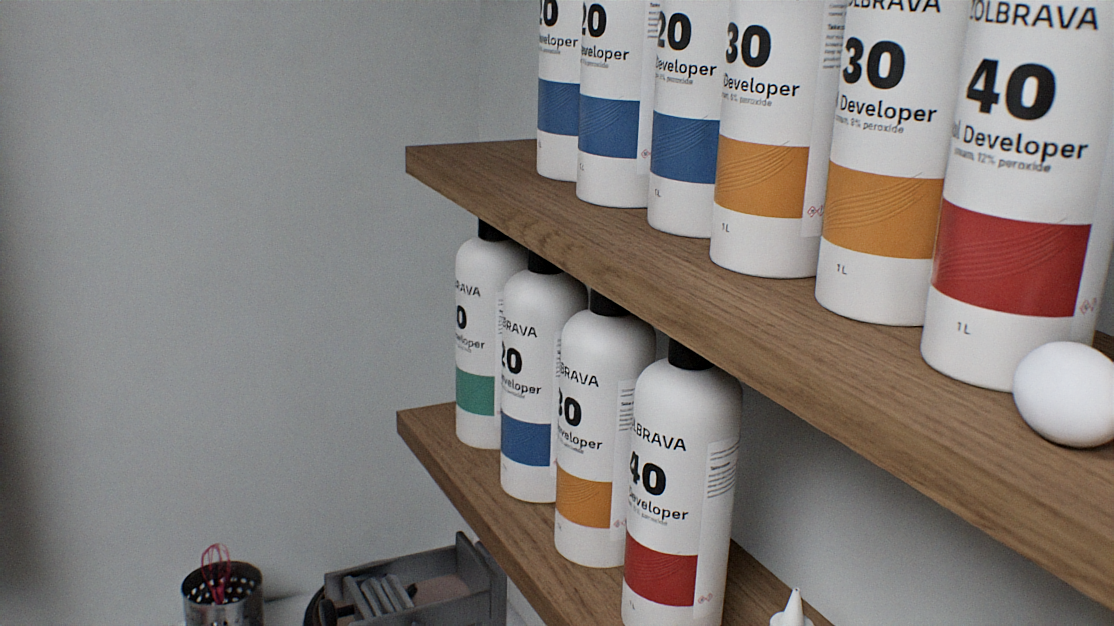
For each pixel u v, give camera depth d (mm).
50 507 1329
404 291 1454
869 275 599
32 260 1230
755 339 580
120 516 1374
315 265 1386
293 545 1500
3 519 1308
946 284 527
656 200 786
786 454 897
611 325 875
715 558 809
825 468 852
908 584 780
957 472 456
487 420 1132
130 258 1279
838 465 837
